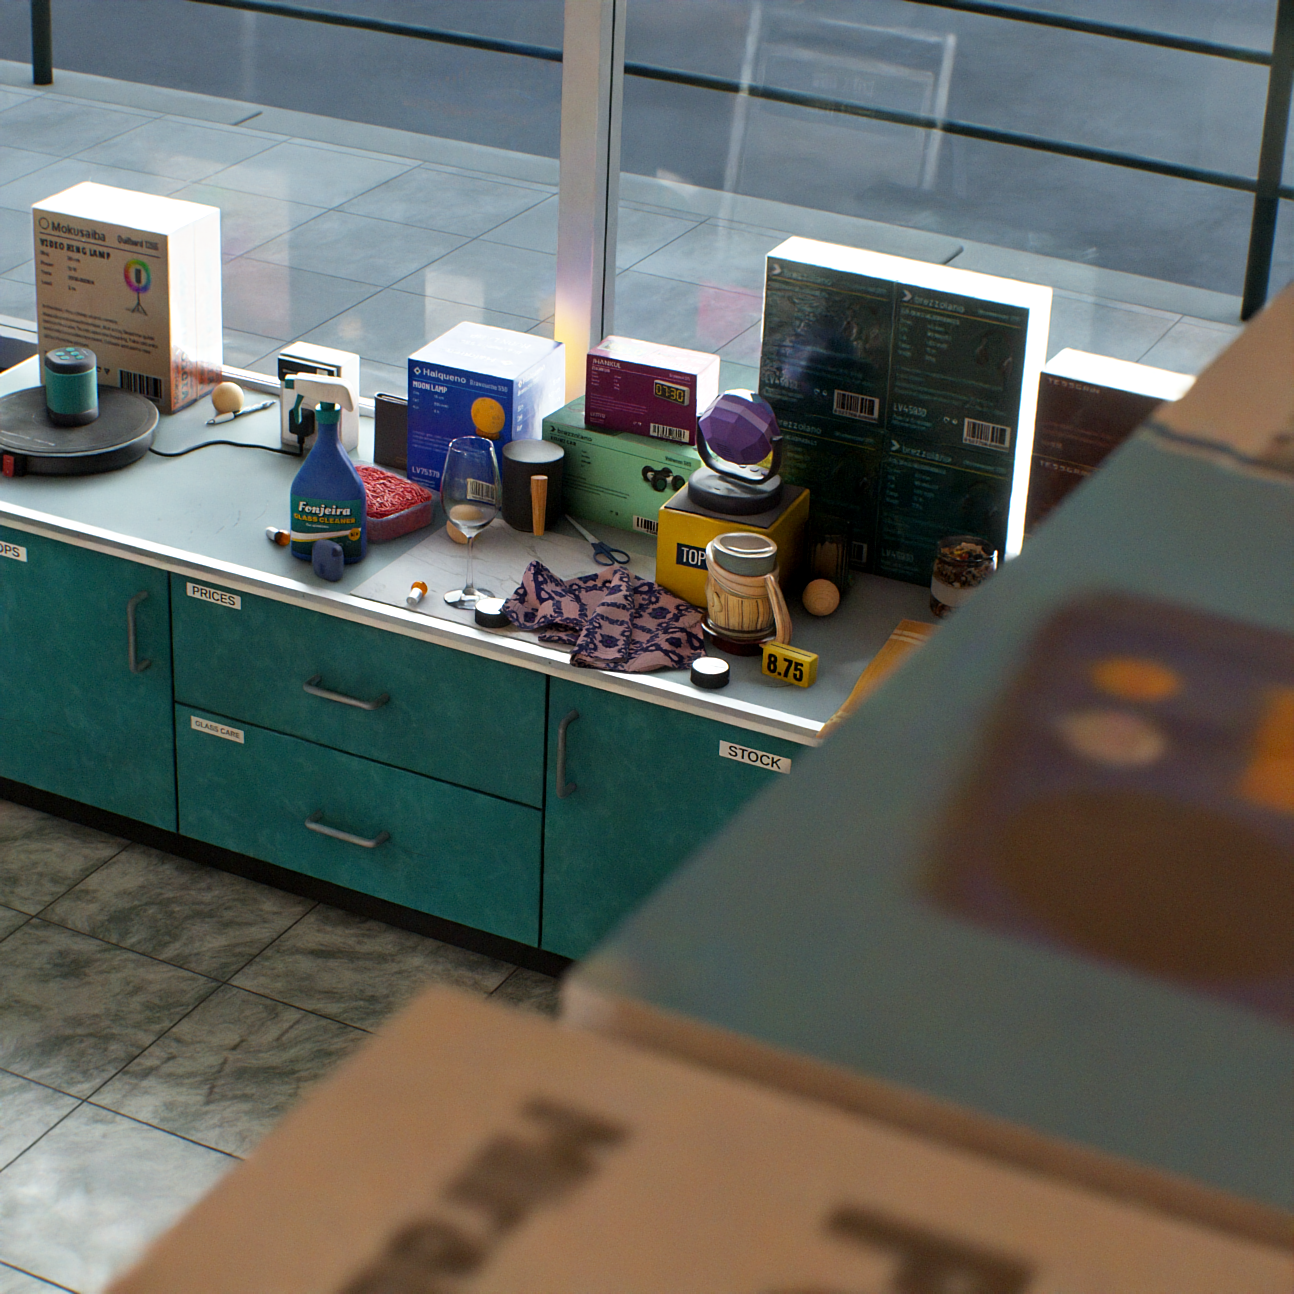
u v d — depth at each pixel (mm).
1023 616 251
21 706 4423
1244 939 207
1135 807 223
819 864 214
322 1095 187
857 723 233
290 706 4167
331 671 4105
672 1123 186
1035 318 3914
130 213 4535
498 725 4004
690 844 3932
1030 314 3889
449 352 4289
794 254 4035
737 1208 178
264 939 4284
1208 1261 174
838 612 4048
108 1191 3743
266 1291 170
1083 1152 184
